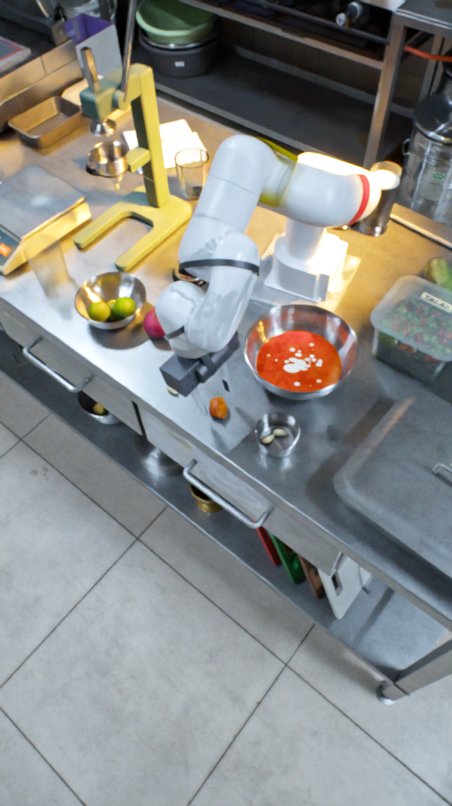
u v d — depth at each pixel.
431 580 0.879
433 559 0.830
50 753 1.527
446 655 1.034
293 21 2.509
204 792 1.466
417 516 0.864
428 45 2.654
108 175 1.171
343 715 1.549
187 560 1.802
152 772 1.494
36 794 1.478
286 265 1.150
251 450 1.017
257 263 0.789
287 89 3.109
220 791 1.466
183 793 1.467
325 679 1.600
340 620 1.477
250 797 1.456
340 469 0.916
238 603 1.723
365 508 0.878
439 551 0.833
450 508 0.869
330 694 1.578
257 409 1.064
